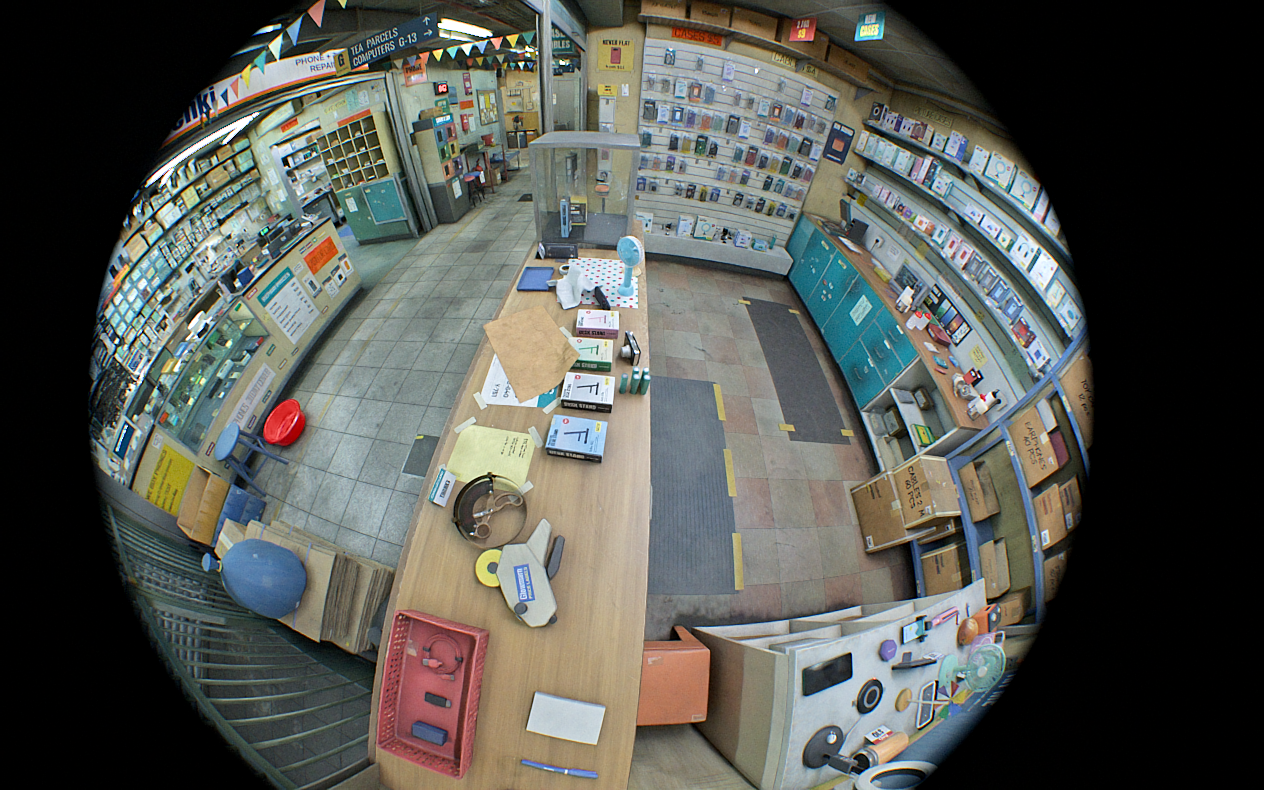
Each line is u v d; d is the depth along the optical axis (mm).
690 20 1033
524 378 807
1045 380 382
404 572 514
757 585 1258
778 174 2145
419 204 3101
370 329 2293
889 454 1471
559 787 285
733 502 1516
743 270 2868
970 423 908
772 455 1678
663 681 726
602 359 801
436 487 586
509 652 445
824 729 326
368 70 1358
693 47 1344
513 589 489
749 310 2496
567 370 778
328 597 812
